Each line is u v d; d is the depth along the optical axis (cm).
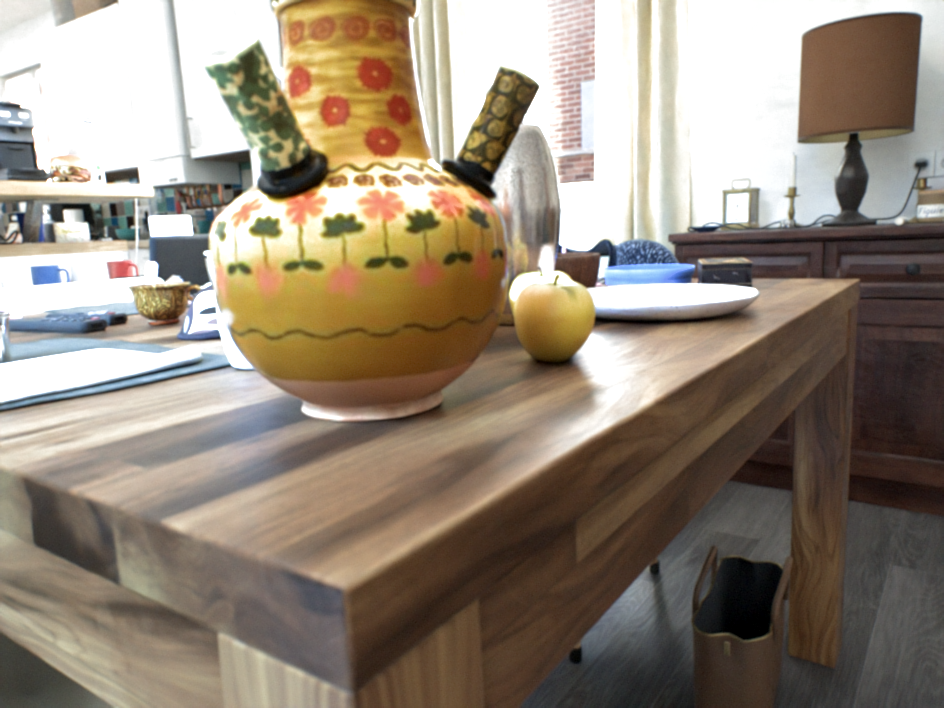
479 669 34.1
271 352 44.4
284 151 41.3
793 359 91.8
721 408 66.4
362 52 45.0
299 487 36.4
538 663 39.8
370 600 27.0
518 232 87.5
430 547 29.9
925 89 225.3
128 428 49.6
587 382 57.4
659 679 139.3
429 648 30.7
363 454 41.3
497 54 318.0
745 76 254.5
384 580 27.6
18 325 108.8
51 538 39.9
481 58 300.9
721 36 257.0
